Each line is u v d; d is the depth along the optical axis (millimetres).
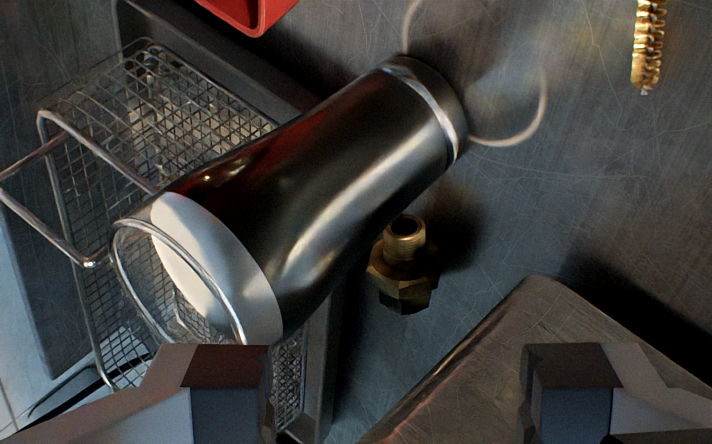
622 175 405
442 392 410
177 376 123
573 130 408
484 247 494
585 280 458
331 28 474
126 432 112
